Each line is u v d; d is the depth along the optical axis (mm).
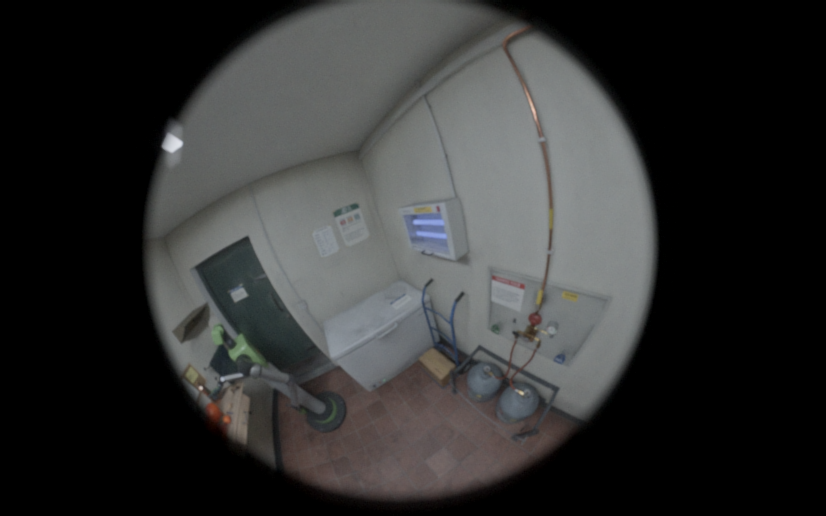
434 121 664
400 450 649
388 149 1113
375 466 503
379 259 1876
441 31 242
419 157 899
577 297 384
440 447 618
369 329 1258
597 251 296
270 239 1219
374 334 1206
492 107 420
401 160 1052
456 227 801
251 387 894
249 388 855
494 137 489
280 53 181
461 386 1141
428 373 1373
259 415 677
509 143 453
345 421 967
